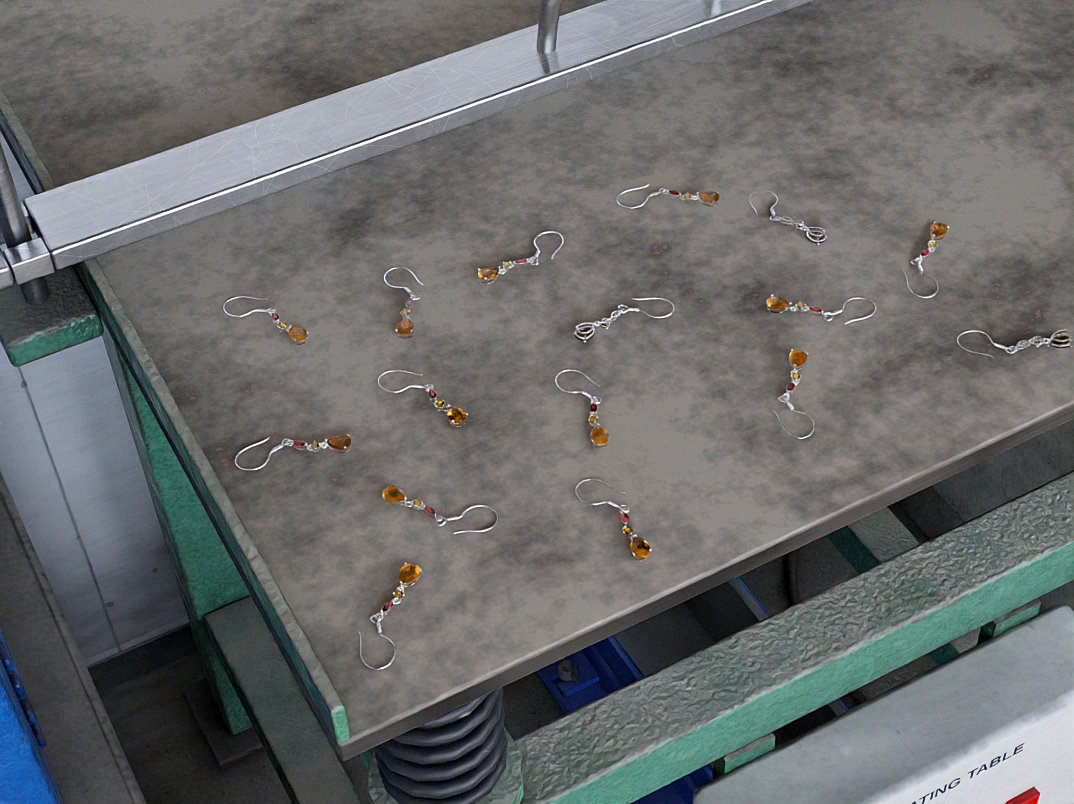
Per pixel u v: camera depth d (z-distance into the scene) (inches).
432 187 33.69
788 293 31.27
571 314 31.10
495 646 26.18
